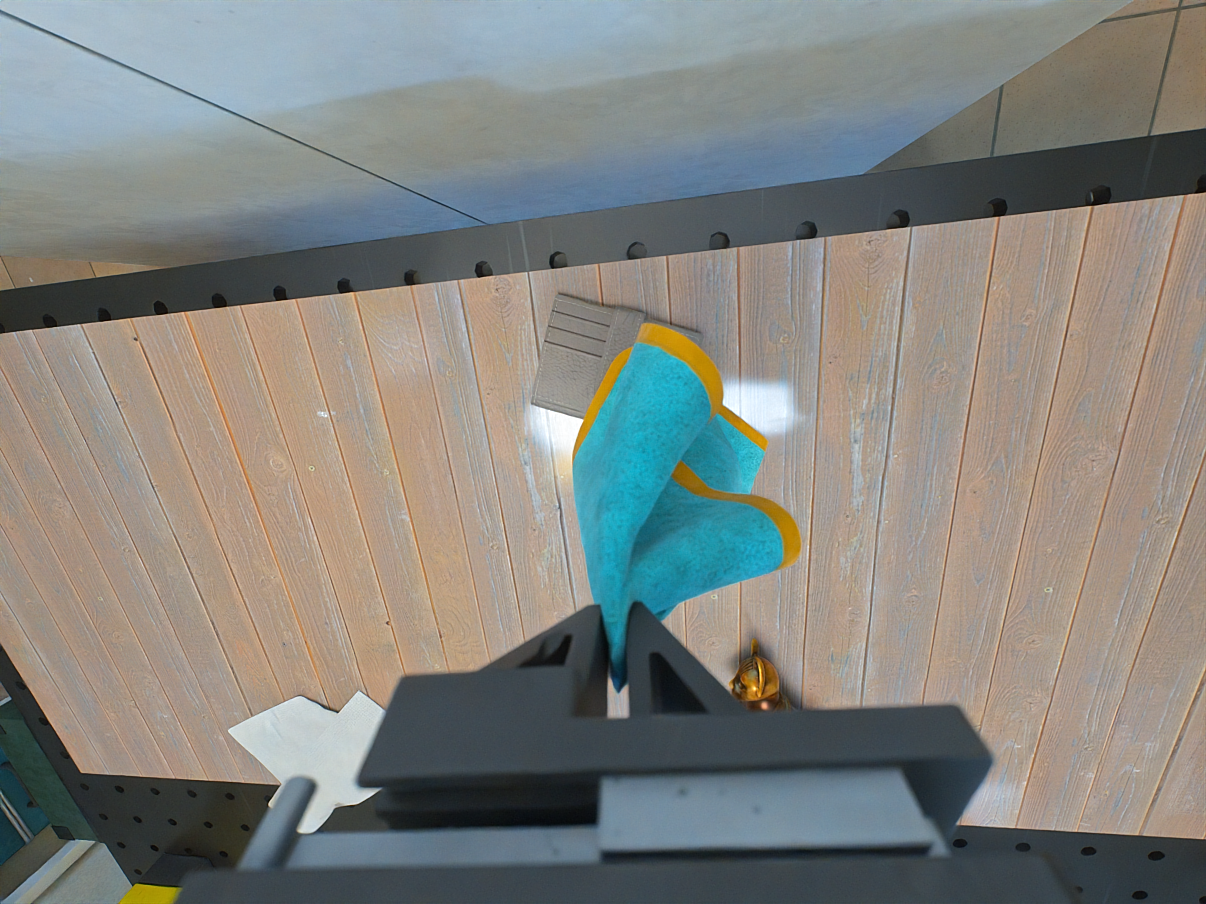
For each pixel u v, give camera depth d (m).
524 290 0.306
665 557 0.128
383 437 0.355
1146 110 0.794
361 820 0.515
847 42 0.288
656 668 0.110
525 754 0.065
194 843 0.572
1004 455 0.303
